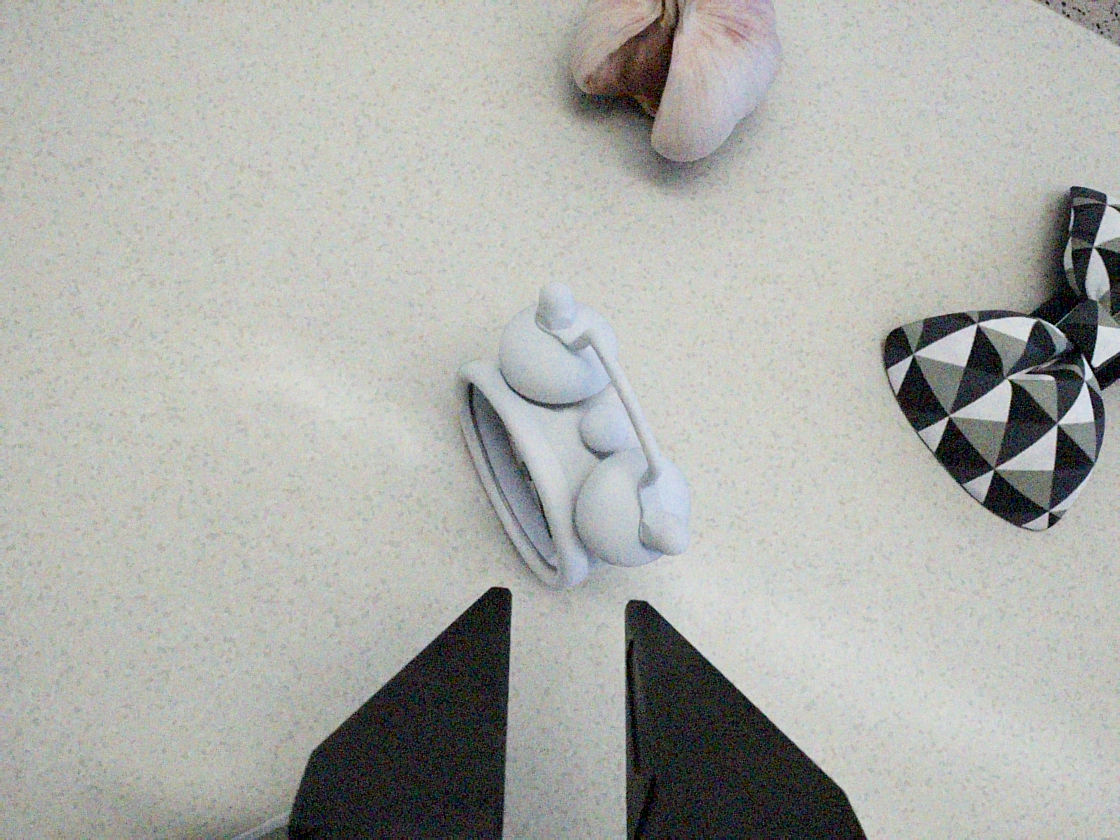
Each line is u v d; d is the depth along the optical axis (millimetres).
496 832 108
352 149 248
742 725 134
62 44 243
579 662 233
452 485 236
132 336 233
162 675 220
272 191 243
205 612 224
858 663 241
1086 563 253
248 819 217
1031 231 269
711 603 239
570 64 260
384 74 253
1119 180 275
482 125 254
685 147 234
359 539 231
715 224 257
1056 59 279
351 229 244
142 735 218
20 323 230
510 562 235
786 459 248
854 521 247
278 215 242
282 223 242
